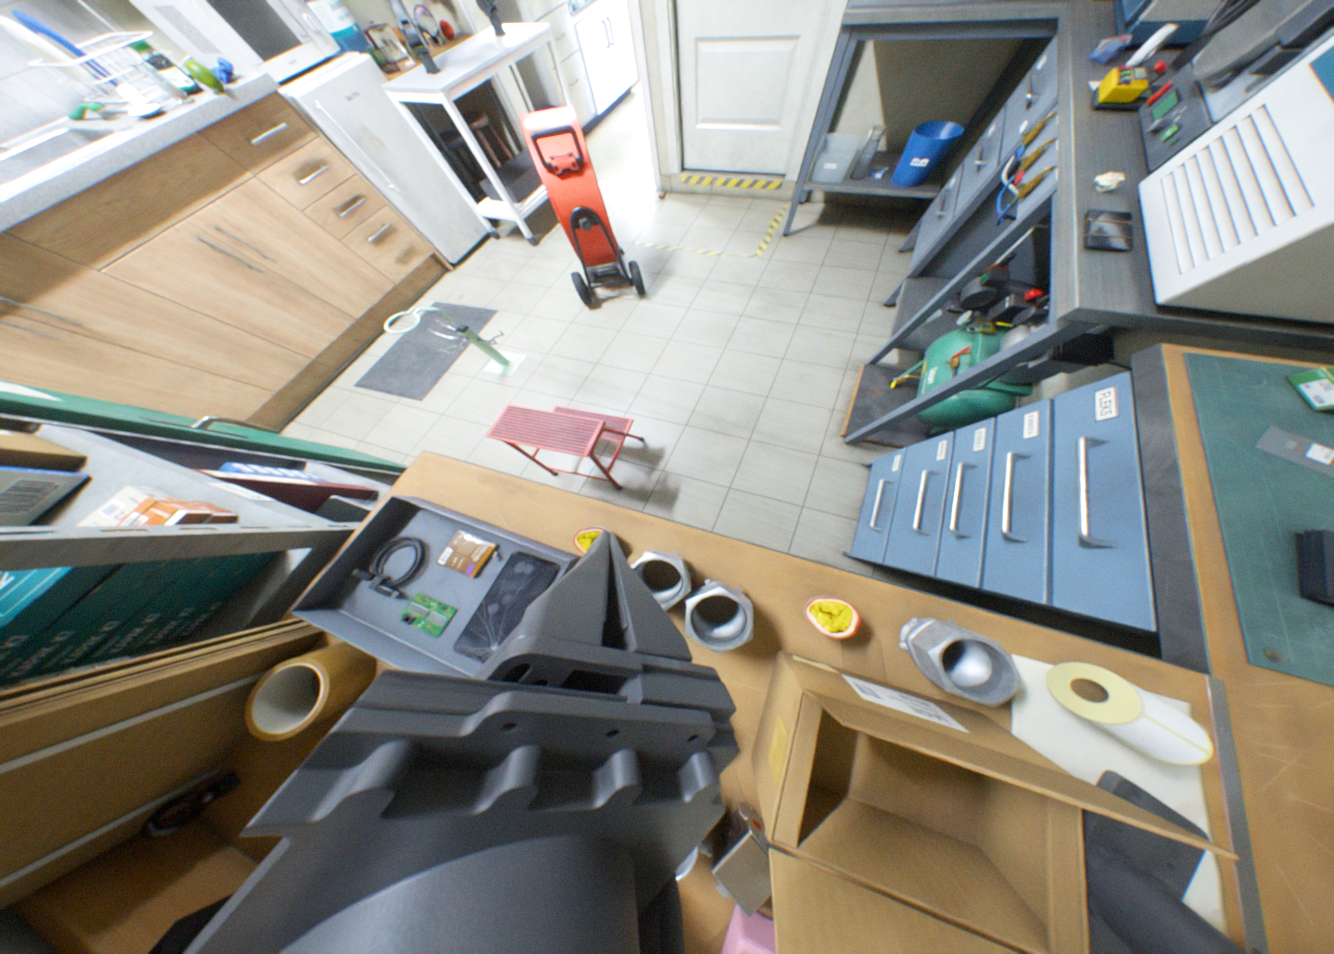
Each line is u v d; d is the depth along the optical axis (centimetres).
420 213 164.6
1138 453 40.6
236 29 105.5
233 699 29.6
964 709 27.5
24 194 82.8
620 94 261.8
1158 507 35.3
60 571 25.9
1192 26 69.1
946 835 24.6
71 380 99.7
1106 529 40.4
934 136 135.3
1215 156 43.1
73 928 22.1
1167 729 22.1
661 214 201.1
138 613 30.5
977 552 56.8
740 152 181.5
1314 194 32.6
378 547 38.6
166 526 28.7
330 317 150.2
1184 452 35.6
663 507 121.5
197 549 29.3
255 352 132.8
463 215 184.2
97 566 27.1
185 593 32.8
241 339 128.0
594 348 158.4
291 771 30.2
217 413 129.9
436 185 166.1
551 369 155.0
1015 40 118.8
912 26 100.7
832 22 125.6
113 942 22.0
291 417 155.6
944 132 133.0
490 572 36.2
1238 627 28.9
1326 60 36.0
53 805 22.0
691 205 202.4
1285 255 34.1
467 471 42.3
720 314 160.9
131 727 24.1
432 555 37.6
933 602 31.6
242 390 133.7
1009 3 92.0
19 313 89.2
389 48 144.6
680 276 175.5
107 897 23.8
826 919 17.8
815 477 121.5
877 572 106.1
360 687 31.6
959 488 63.6
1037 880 20.7
